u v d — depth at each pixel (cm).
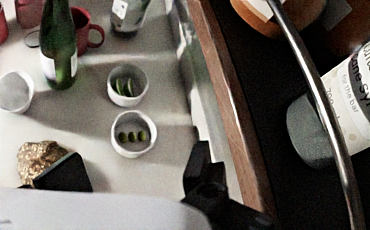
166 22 68.7
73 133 46.2
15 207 5.2
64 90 49.0
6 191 6.3
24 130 42.1
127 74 55.2
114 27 56.2
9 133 40.4
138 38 62.4
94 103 50.6
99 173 45.1
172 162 51.8
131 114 48.8
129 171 47.6
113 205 5.2
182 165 52.3
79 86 50.8
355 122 13.4
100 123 49.4
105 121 50.0
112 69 50.4
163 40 65.2
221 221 7.0
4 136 39.7
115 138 44.7
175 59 63.9
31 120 43.5
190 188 8.7
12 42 47.9
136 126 51.5
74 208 5.2
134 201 5.3
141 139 49.3
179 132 55.4
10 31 48.7
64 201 5.5
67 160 12.6
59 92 48.4
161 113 55.7
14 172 38.0
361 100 12.7
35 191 6.2
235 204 7.7
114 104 52.3
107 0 64.5
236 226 6.6
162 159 51.3
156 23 67.1
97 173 44.9
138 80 55.7
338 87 14.6
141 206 5.1
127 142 49.4
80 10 48.6
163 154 51.8
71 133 46.1
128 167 47.8
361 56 13.1
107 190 44.3
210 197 7.6
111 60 56.6
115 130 49.4
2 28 43.4
